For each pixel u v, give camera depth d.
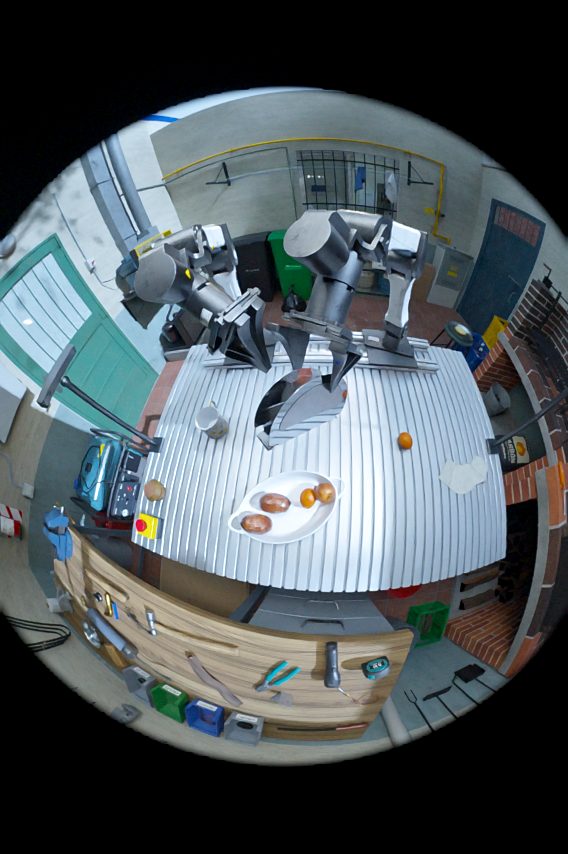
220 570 0.453
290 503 0.488
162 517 0.535
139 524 0.453
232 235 1.881
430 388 0.615
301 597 0.675
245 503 0.508
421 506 0.459
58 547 0.377
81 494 0.909
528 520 0.599
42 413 0.724
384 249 0.172
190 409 0.703
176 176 0.873
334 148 0.624
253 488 0.512
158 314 1.850
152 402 1.892
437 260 1.578
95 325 1.090
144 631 0.315
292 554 0.458
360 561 0.426
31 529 0.486
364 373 0.675
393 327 0.541
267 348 0.722
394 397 0.618
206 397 0.717
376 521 0.465
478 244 1.009
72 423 1.017
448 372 0.636
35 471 0.641
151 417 1.802
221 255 0.359
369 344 0.662
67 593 0.316
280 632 0.349
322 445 0.580
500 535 0.344
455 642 0.439
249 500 0.518
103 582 0.364
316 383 0.290
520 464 0.915
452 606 0.714
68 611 0.274
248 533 0.464
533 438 0.907
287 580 0.427
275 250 1.694
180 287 0.172
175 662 0.265
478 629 0.382
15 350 0.391
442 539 0.407
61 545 0.401
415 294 2.131
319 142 0.568
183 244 0.176
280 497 0.483
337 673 0.229
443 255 1.426
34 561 0.397
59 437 0.890
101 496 0.938
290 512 0.504
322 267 0.172
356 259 0.186
